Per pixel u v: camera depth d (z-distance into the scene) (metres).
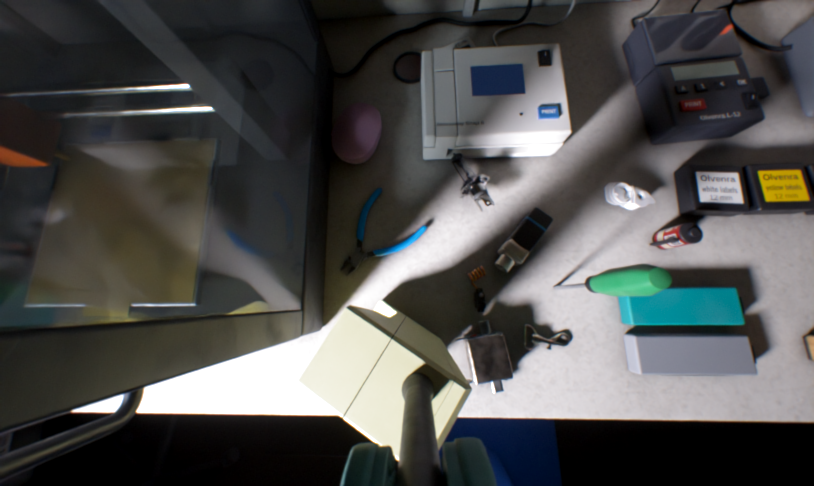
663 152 0.408
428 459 0.080
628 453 1.002
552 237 0.392
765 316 0.358
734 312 0.342
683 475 0.980
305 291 0.325
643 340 0.342
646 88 0.406
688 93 0.375
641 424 1.017
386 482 0.066
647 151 0.409
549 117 0.356
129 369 0.124
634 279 0.225
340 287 0.394
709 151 0.404
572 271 0.382
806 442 0.979
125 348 0.123
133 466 0.992
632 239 0.386
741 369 0.330
